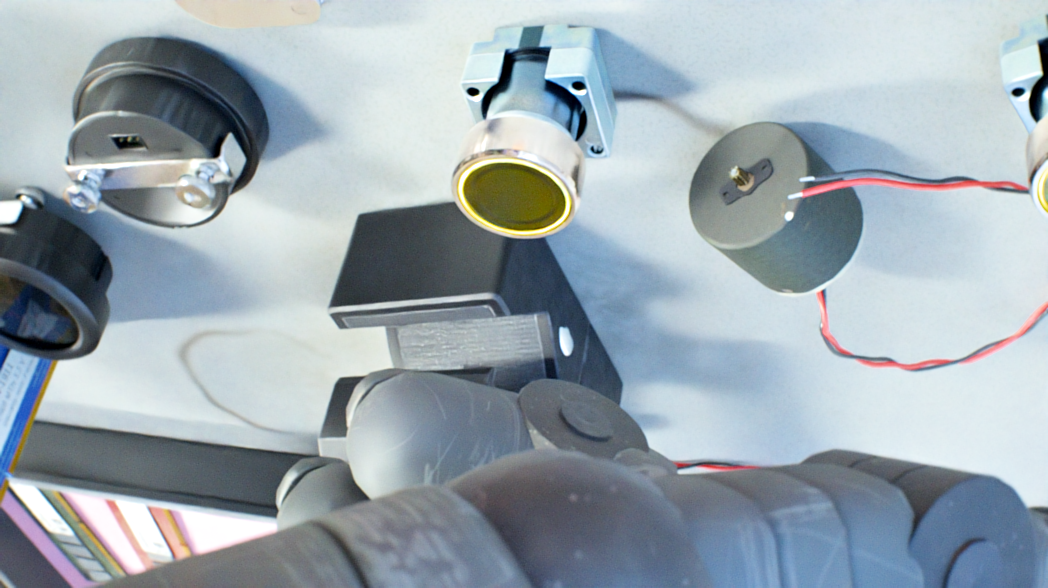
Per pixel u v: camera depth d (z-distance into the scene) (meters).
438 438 0.154
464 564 0.094
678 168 0.324
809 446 0.417
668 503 0.106
